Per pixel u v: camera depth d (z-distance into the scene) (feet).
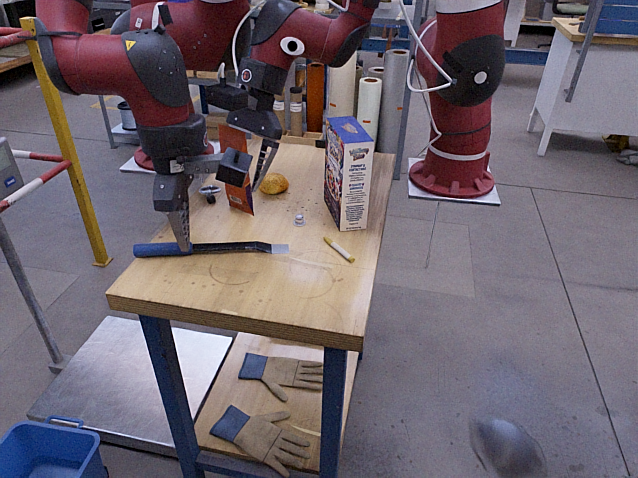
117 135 10.445
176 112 2.309
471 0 2.375
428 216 8.464
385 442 4.807
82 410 4.749
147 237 7.759
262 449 3.827
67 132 5.978
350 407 5.143
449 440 4.837
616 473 4.573
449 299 6.630
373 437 4.851
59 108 5.785
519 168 10.170
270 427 4.003
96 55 2.140
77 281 6.806
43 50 2.167
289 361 4.583
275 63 3.002
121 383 5.031
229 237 3.177
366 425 4.964
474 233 8.034
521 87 15.112
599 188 9.476
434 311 6.423
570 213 8.642
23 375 5.413
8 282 6.759
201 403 4.853
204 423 4.068
